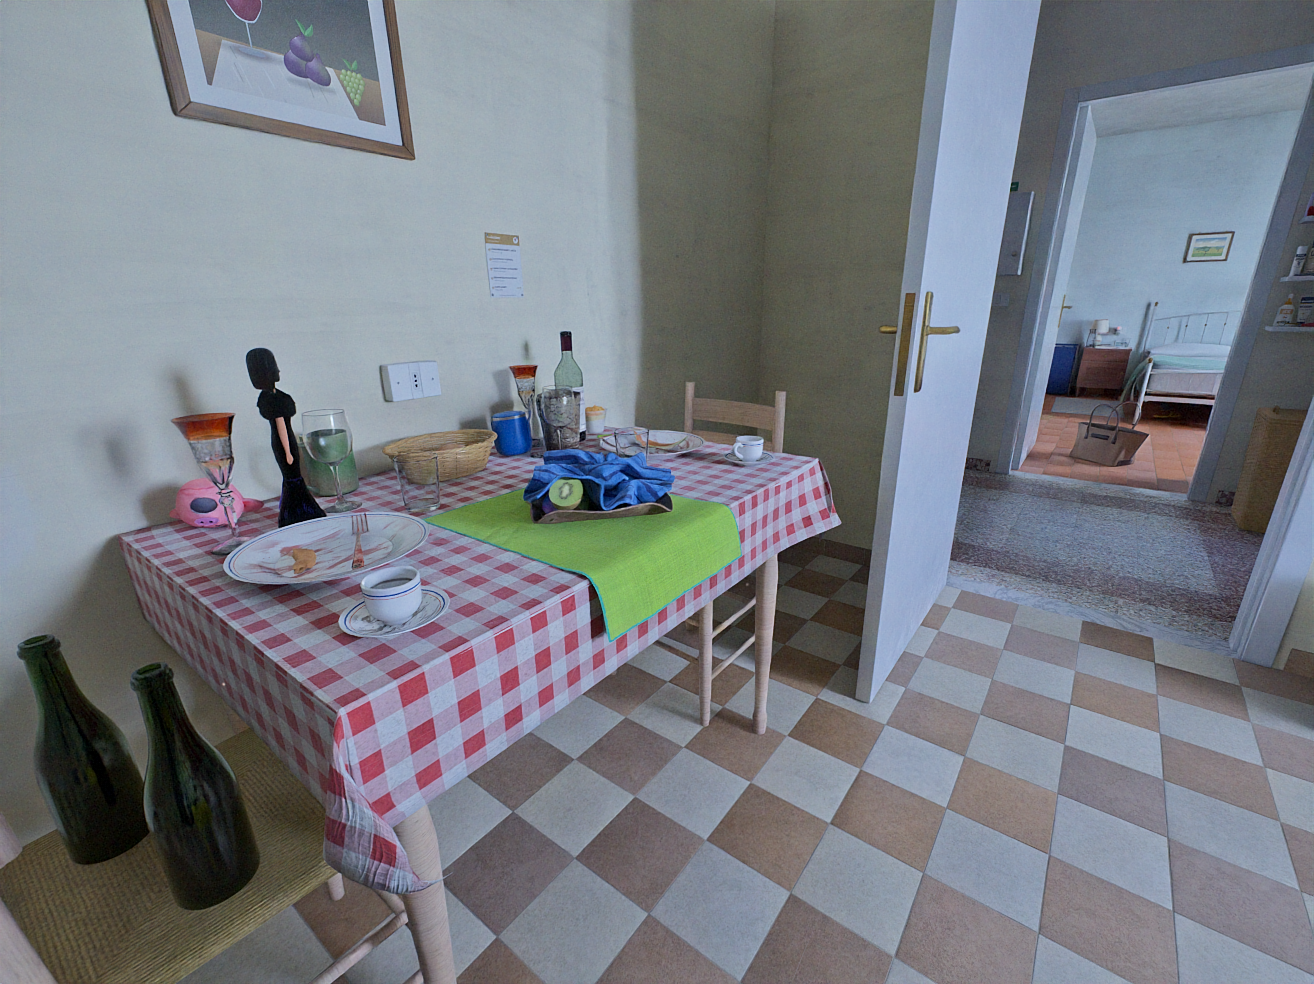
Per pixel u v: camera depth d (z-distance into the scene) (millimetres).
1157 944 1062
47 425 883
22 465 870
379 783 578
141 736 1048
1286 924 1095
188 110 931
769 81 2264
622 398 1918
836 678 1810
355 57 1110
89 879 718
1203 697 1710
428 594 717
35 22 804
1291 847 1246
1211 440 3227
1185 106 5399
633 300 1873
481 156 1362
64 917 673
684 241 2026
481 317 1441
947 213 1374
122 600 991
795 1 2156
